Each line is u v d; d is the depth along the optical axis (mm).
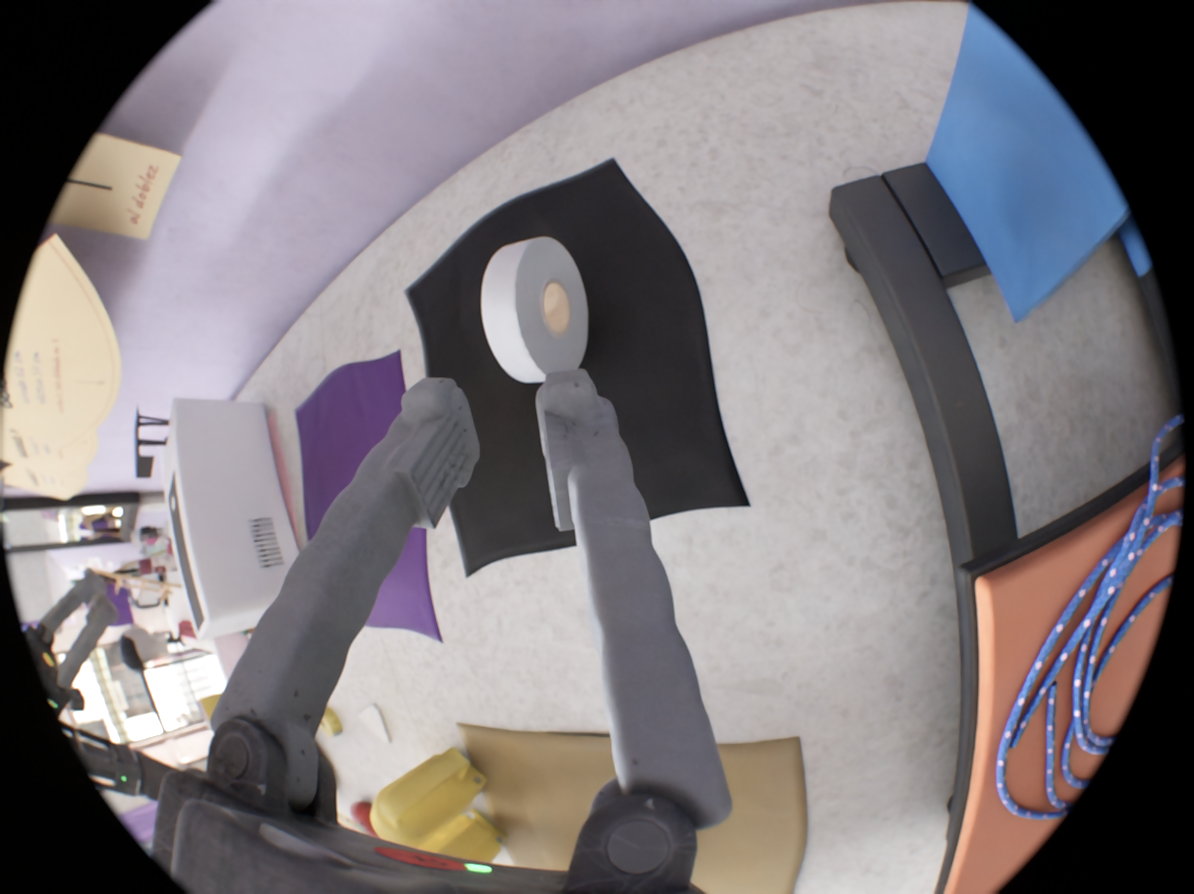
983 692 78
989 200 96
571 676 256
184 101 112
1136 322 90
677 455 227
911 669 170
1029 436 142
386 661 338
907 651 172
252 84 138
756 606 209
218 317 345
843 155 177
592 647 250
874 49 152
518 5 166
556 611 260
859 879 161
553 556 260
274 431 423
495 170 279
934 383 138
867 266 156
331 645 83
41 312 107
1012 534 121
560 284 215
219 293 313
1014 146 64
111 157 89
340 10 121
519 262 180
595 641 88
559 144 255
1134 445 99
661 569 86
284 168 225
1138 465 97
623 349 238
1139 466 97
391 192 310
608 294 242
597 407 126
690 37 214
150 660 1006
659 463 231
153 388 378
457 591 294
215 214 224
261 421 420
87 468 419
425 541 306
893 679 174
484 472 280
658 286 229
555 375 126
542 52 213
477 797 301
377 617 338
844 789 179
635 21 195
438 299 299
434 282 301
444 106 239
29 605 427
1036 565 72
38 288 91
